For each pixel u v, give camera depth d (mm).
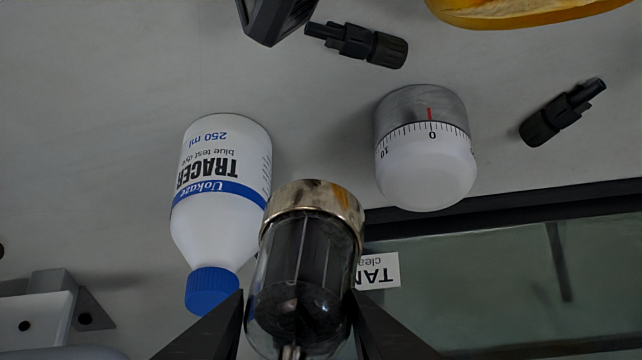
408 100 462
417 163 439
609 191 547
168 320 693
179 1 422
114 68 459
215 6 425
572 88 476
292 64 459
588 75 468
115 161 525
